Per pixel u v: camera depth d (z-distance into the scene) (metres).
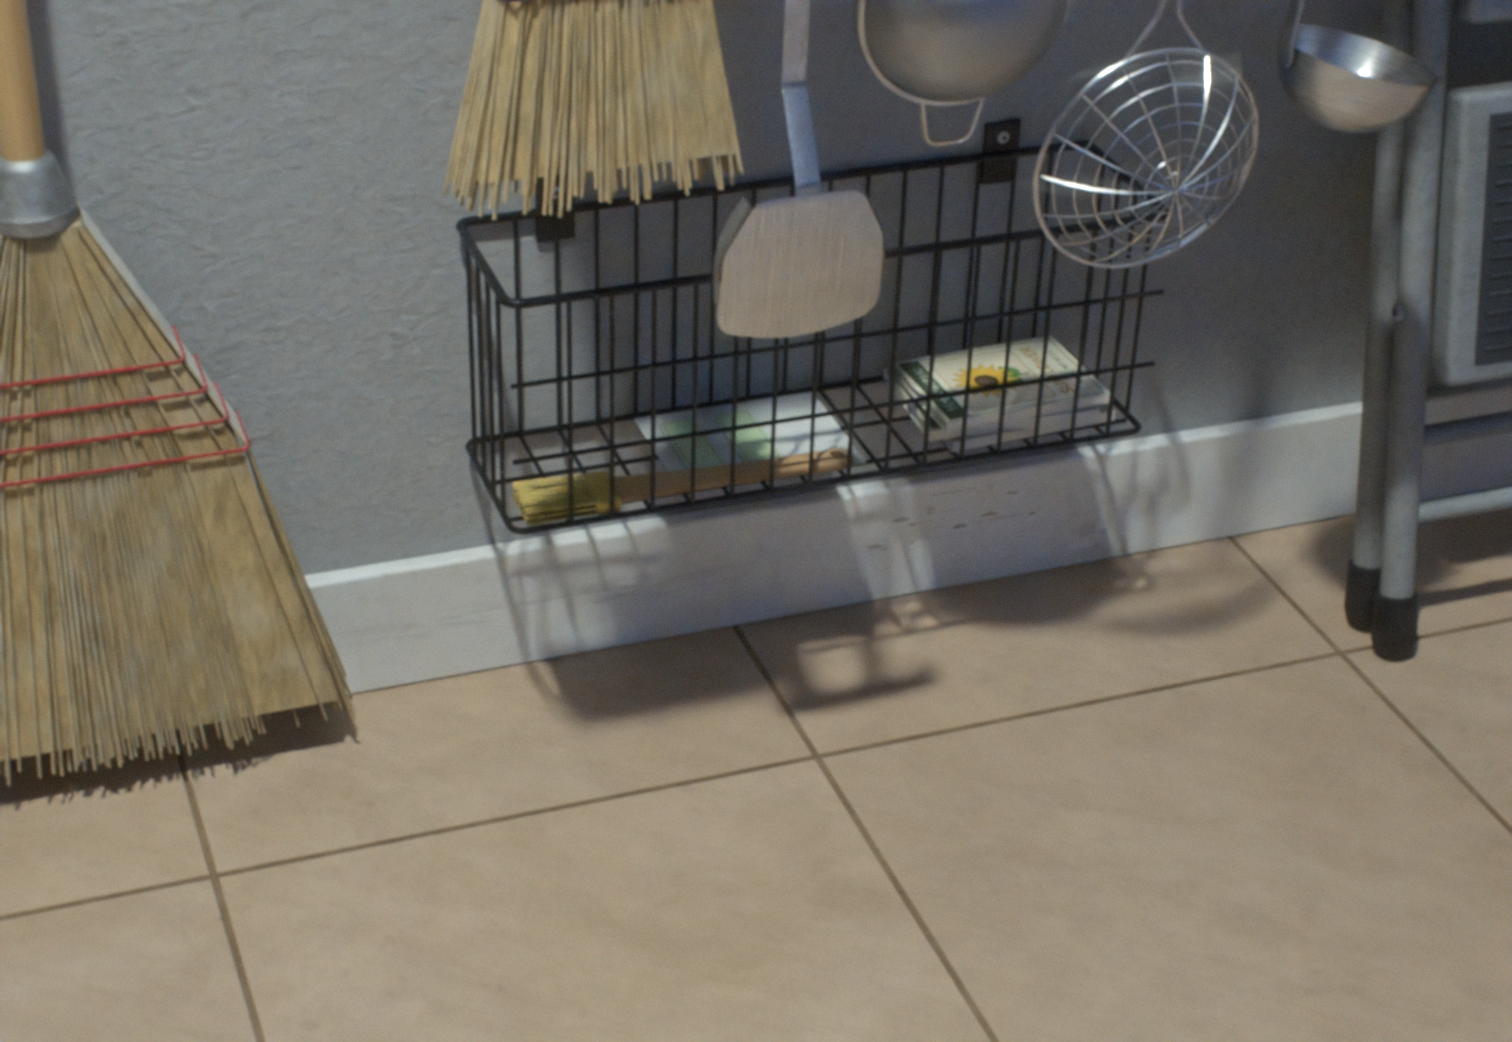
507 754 1.589
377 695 1.638
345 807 1.540
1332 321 1.773
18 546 1.435
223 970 1.415
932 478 1.712
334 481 1.566
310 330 1.507
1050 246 1.658
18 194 1.332
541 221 1.517
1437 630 1.734
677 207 1.542
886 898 1.482
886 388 1.672
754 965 1.430
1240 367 1.766
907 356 1.664
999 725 1.628
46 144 1.393
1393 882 1.506
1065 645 1.707
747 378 1.624
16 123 1.318
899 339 1.655
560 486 1.517
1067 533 1.772
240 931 1.443
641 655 1.684
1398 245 1.622
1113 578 1.778
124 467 1.429
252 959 1.424
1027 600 1.752
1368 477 1.684
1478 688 1.677
